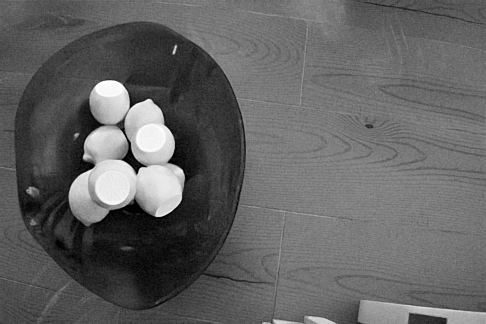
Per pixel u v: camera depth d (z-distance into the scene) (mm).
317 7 788
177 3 789
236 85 733
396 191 676
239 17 779
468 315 297
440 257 642
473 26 783
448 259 641
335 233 654
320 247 647
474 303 618
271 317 614
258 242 649
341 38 766
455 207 668
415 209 667
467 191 676
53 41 763
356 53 757
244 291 626
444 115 720
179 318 612
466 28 781
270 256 643
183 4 789
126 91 598
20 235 647
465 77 745
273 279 632
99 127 596
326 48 759
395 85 737
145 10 784
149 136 544
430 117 718
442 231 656
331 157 693
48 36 767
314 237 652
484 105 728
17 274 627
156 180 504
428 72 747
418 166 690
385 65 750
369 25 777
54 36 766
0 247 640
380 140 704
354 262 640
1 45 762
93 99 574
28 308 611
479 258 641
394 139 704
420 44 766
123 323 608
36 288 621
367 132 708
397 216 663
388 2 796
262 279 632
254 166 688
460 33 777
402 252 645
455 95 733
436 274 633
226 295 624
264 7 787
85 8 787
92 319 609
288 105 722
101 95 569
